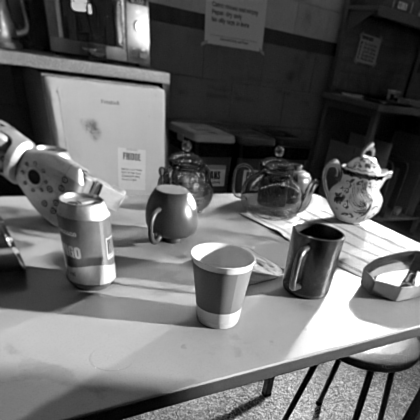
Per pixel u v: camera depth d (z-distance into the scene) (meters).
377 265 0.752
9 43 1.632
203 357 0.479
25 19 1.675
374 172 0.903
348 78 2.931
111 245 0.542
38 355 0.440
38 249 0.642
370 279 0.673
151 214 0.664
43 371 0.421
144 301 0.561
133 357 0.460
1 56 1.565
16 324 0.478
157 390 0.422
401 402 1.699
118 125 1.910
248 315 0.571
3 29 1.606
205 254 0.519
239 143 2.459
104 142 1.923
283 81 2.750
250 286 0.644
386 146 2.936
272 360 0.494
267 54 2.593
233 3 2.329
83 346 0.463
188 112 2.563
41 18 1.729
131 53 1.879
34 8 1.783
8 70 2.018
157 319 0.530
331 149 3.151
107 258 0.541
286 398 1.615
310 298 0.634
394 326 0.607
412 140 3.289
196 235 0.786
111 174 2.025
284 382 1.694
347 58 2.835
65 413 0.379
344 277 0.726
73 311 0.517
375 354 1.080
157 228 0.694
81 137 1.863
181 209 0.680
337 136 3.235
